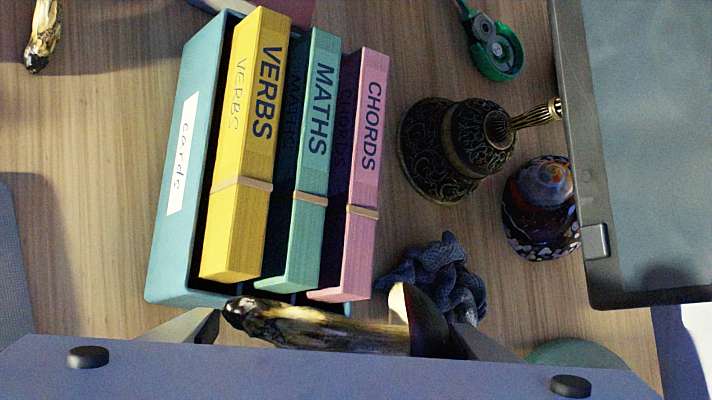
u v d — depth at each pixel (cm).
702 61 28.3
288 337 23.0
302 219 36.1
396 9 52.1
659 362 65.9
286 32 37.4
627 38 30.9
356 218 37.7
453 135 47.4
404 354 22.7
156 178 40.9
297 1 44.4
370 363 12.7
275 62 36.7
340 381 11.8
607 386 12.3
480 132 46.8
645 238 30.2
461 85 54.2
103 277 38.5
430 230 50.4
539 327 54.2
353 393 11.3
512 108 56.6
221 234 34.7
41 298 36.8
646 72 30.2
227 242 34.0
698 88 28.4
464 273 49.1
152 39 42.2
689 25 28.7
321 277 38.3
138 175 40.4
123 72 40.9
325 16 48.8
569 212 52.4
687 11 28.8
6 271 35.8
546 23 60.3
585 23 32.6
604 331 57.8
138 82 41.3
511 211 53.7
